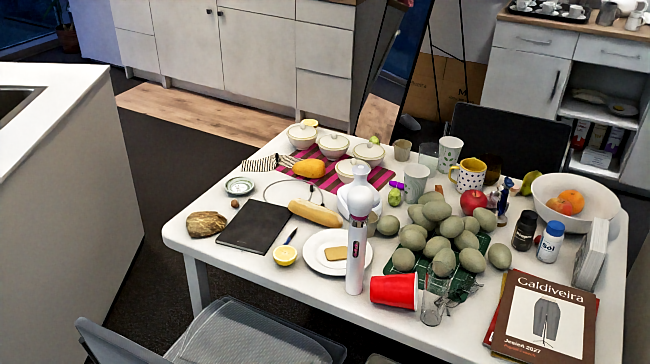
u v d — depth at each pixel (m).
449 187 1.691
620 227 1.535
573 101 3.055
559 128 1.938
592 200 1.558
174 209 2.782
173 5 3.602
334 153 1.760
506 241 1.470
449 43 3.458
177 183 2.988
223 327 1.498
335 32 3.116
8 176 1.427
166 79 4.035
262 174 1.730
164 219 2.709
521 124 1.986
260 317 1.551
